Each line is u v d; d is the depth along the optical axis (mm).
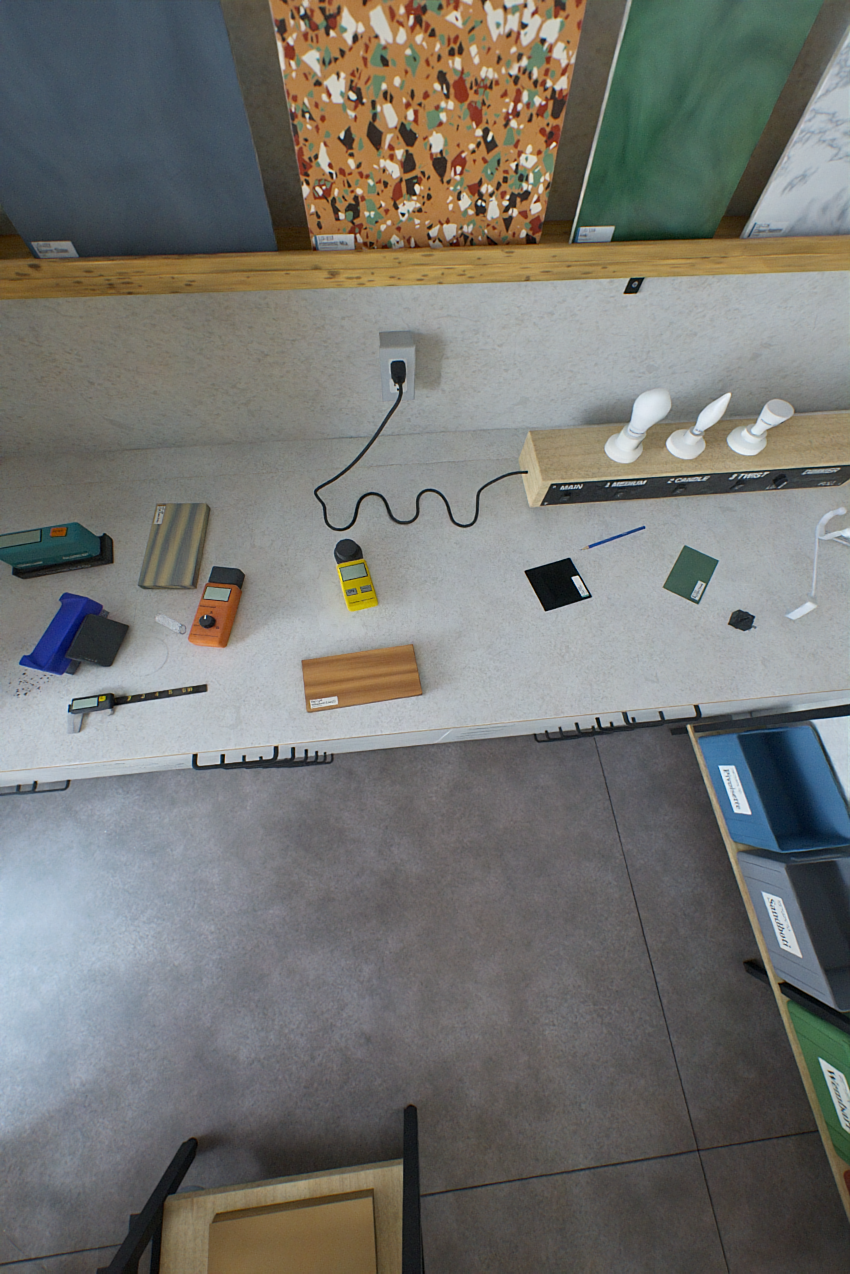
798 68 469
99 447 883
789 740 1397
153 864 1428
